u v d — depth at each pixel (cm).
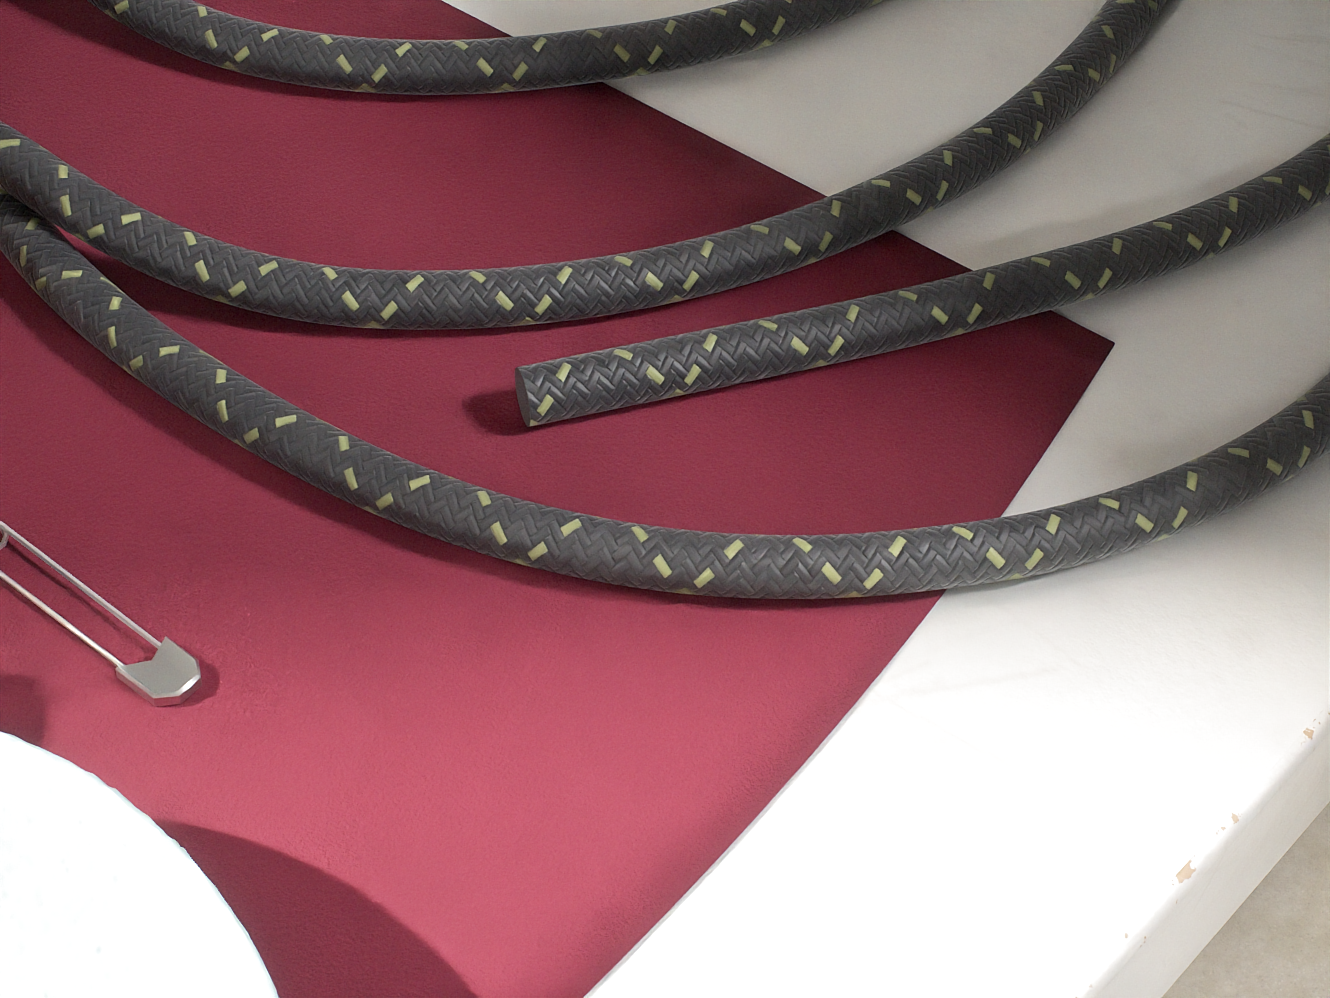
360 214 33.2
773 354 30.8
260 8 36.2
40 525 29.3
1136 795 27.3
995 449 30.7
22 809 24.6
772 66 35.7
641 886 26.2
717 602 28.9
